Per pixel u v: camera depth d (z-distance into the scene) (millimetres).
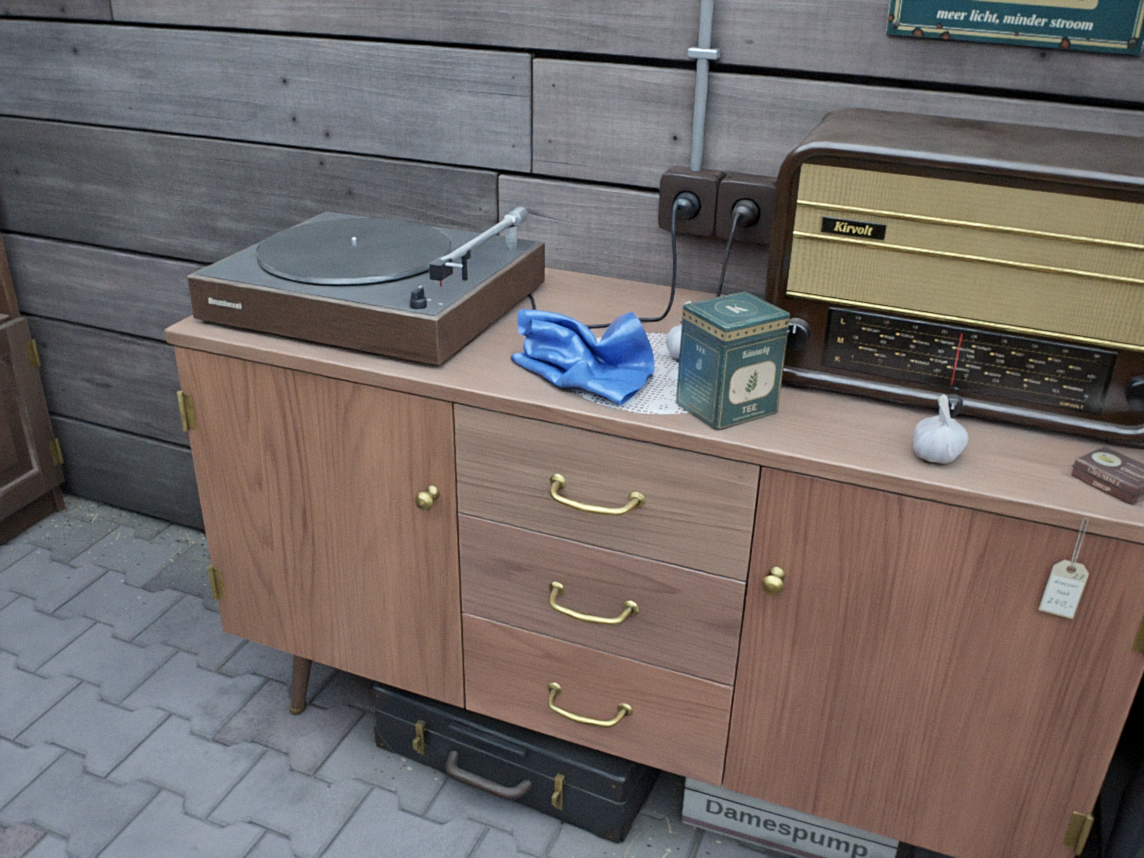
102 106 1860
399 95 1626
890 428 1190
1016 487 1078
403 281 1383
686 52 1431
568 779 1542
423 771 1678
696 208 1465
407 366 1318
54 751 1695
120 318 2071
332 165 1726
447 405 1290
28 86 1907
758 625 1253
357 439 1371
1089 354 1119
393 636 1508
